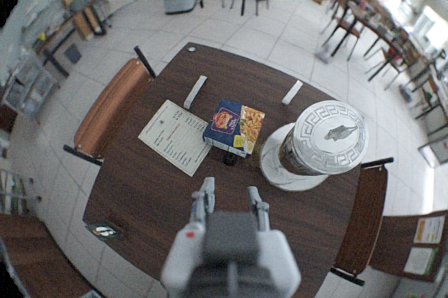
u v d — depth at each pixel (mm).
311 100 507
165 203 377
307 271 334
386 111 1524
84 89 1322
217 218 94
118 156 403
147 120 444
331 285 875
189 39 1595
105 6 2229
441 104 905
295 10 2096
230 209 385
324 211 394
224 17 1799
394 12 1976
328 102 283
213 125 402
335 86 1522
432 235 359
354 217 429
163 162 410
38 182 891
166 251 336
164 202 377
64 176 996
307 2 2371
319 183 389
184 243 92
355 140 262
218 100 479
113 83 415
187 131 439
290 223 381
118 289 739
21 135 1002
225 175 411
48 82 1071
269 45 1634
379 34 980
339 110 280
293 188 379
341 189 416
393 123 1477
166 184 392
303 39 1759
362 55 1878
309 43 1742
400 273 466
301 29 1853
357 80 1620
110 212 349
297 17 1992
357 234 376
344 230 375
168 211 371
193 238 99
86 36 1572
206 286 58
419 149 1360
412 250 494
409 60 1047
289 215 388
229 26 1720
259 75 522
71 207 917
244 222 91
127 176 388
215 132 395
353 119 277
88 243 842
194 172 408
